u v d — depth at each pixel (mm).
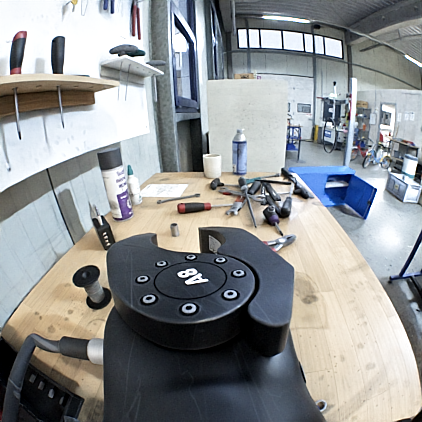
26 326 201
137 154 1054
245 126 1382
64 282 312
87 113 426
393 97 4291
